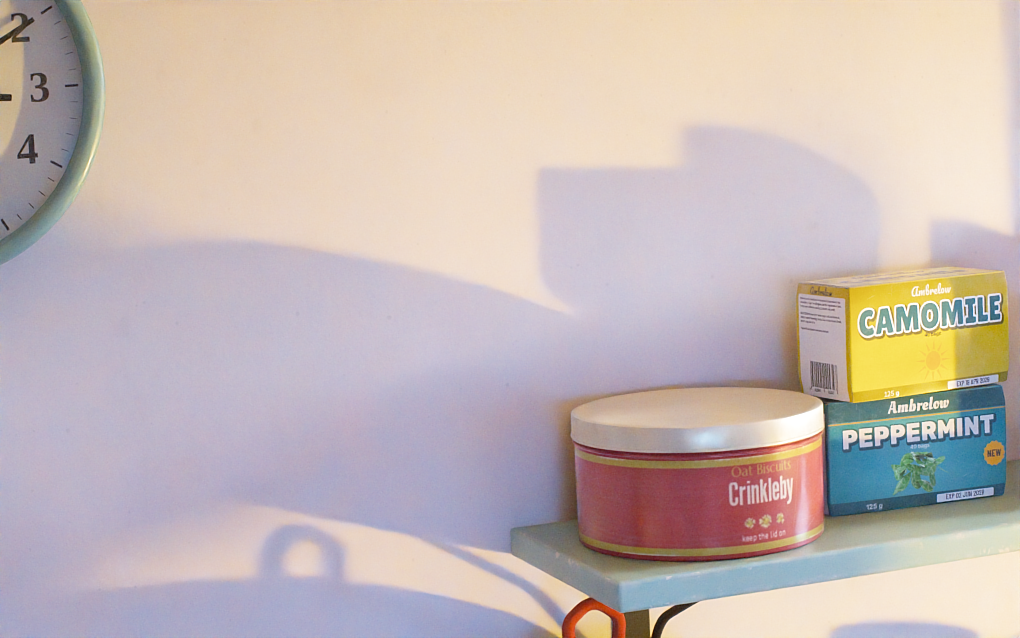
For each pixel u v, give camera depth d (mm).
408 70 1436
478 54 1452
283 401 1430
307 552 1447
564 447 1504
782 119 1537
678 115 1508
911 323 1458
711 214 1525
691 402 1446
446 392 1469
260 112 1404
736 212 1532
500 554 1496
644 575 1326
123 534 1401
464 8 1446
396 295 1450
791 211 1547
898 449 1471
